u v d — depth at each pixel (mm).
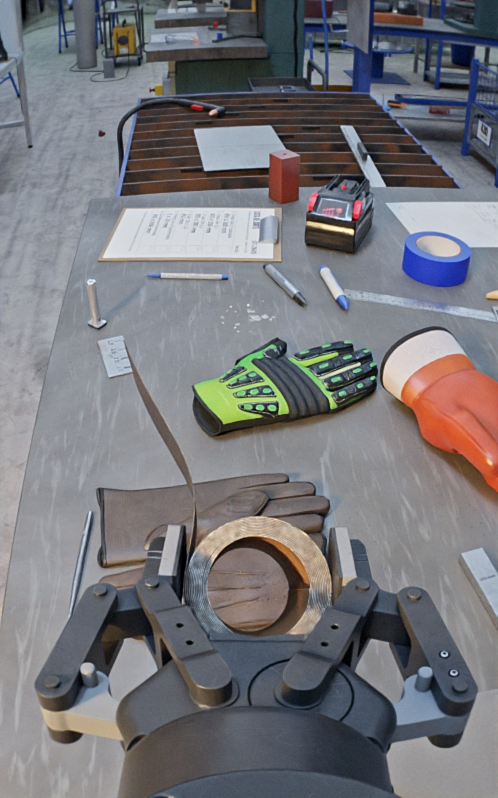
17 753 495
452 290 1071
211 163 1785
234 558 638
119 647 233
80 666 194
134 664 573
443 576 646
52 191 3723
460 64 6135
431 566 656
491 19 3720
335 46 7534
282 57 2958
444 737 187
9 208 3560
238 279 1089
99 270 1120
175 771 137
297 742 141
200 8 3830
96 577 647
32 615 608
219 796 81
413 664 211
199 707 182
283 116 2241
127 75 6200
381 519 706
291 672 185
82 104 5328
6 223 3400
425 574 649
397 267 1127
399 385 811
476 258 1163
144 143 1983
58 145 4422
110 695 192
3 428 2146
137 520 688
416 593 228
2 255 3105
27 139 4374
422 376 803
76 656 198
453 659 197
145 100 2412
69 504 721
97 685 196
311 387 822
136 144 1982
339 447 791
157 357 927
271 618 603
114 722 182
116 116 4942
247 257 1140
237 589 614
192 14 3769
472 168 4063
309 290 1063
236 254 1149
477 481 745
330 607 217
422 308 1024
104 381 886
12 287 2857
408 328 983
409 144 1966
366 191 1192
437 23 4081
